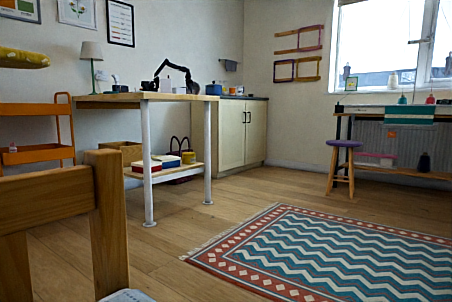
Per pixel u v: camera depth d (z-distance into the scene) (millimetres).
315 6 3270
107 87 2503
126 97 1800
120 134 2647
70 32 2224
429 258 1474
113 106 2533
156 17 2813
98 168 431
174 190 2719
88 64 2356
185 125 3265
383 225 1893
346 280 1286
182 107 3201
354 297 1171
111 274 466
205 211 2166
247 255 1501
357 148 3108
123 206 470
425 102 2533
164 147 3064
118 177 457
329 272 1348
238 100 3254
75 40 2259
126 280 490
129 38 2605
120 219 468
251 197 2508
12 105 1675
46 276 1326
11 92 1974
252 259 1462
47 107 1818
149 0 2732
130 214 2103
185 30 3115
